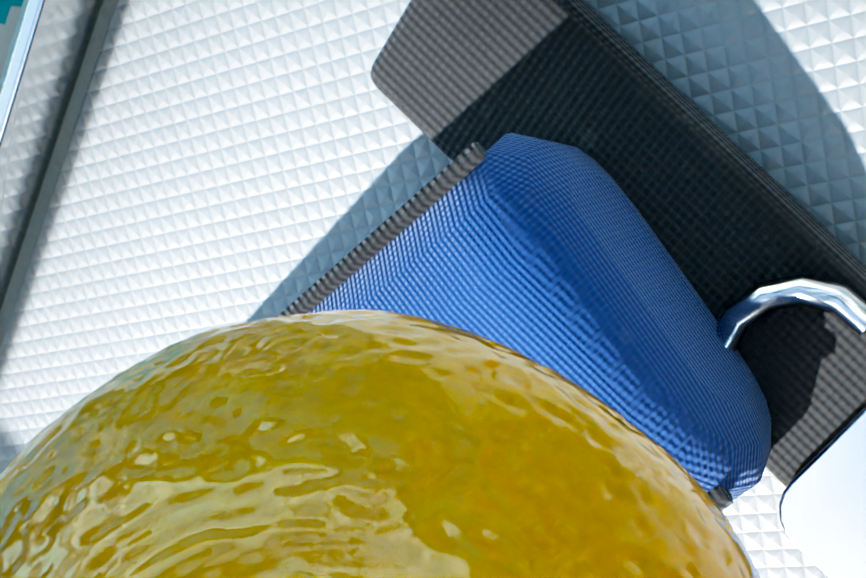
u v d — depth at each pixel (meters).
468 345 0.084
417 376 0.078
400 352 0.081
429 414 0.076
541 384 0.083
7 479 0.084
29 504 0.079
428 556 0.071
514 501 0.074
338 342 0.081
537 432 0.078
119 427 0.079
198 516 0.072
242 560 0.070
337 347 0.081
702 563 0.081
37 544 0.076
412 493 0.072
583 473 0.078
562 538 0.074
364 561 0.070
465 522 0.072
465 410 0.077
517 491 0.075
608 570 0.075
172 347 0.088
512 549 0.073
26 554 0.076
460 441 0.075
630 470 0.081
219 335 0.086
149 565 0.071
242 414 0.076
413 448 0.074
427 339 0.083
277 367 0.079
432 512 0.072
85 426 0.082
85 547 0.073
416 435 0.075
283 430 0.075
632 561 0.077
